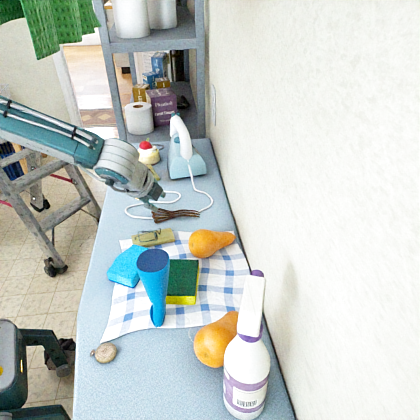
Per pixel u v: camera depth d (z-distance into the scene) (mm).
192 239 751
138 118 1430
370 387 300
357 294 304
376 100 257
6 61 2892
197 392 542
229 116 876
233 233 845
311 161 379
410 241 231
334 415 381
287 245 483
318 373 413
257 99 590
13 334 1180
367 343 296
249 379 440
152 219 912
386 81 246
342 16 301
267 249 594
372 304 282
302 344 459
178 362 583
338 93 312
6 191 1825
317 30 348
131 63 1990
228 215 910
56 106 3118
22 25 2754
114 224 902
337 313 347
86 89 5073
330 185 338
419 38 218
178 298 663
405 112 228
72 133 598
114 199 1000
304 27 379
